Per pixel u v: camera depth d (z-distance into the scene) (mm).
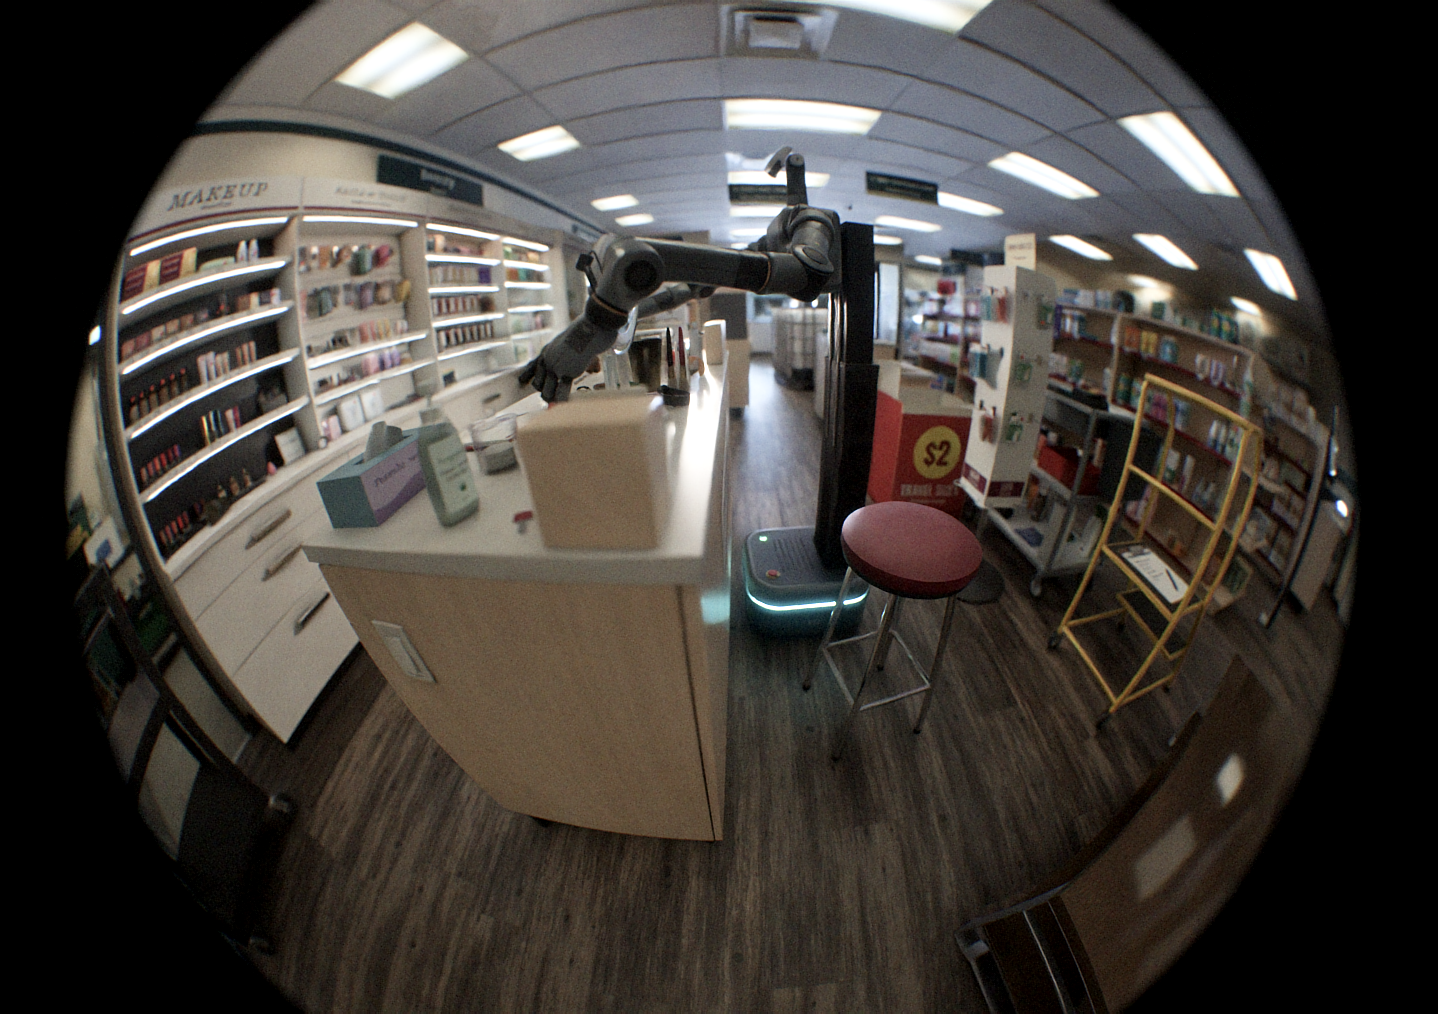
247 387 827
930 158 2389
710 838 716
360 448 1306
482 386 2277
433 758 935
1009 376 1123
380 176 1209
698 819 645
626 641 389
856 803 850
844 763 969
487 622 394
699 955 511
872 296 983
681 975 460
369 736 942
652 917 601
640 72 1380
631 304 477
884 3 565
